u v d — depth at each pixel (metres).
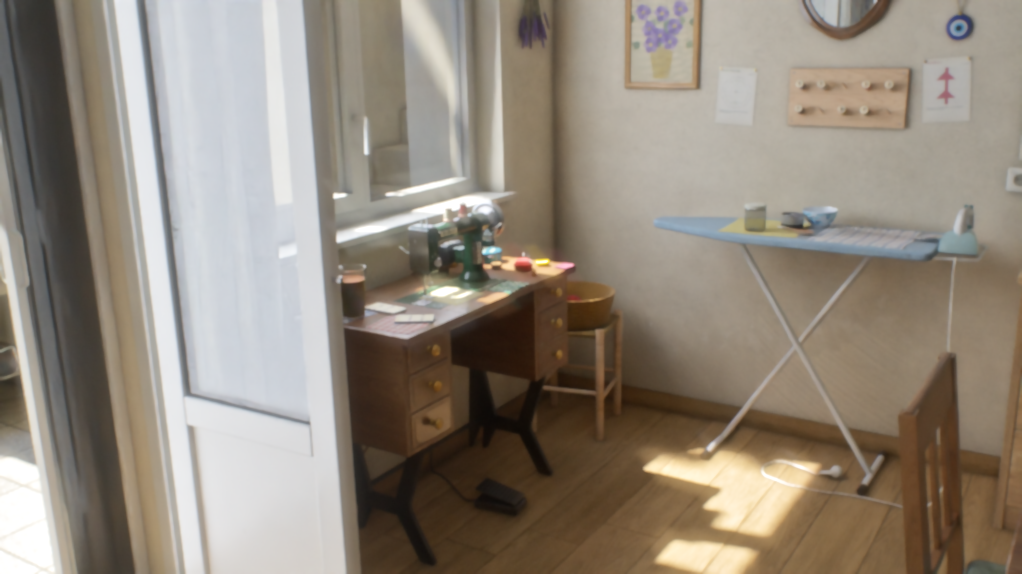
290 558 2.346
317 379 2.129
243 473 2.361
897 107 3.262
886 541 2.974
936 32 3.158
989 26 3.072
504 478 3.456
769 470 3.468
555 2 3.879
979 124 3.153
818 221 3.339
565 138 3.999
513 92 3.719
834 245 3.120
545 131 3.958
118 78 2.287
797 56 3.416
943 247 2.987
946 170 3.239
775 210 3.588
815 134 3.445
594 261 4.061
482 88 3.689
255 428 2.274
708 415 3.929
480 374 3.527
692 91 3.655
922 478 1.686
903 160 3.305
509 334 3.283
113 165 2.364
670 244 3.853
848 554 2.907
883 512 3.151
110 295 2.541
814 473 3.416
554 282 3.286
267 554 2.388
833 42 3.339
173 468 2.475
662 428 3.854
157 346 2.476
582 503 3.260
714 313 3.818
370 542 3.045
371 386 2.719
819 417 3.683
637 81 3.760
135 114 2.228
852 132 3.375
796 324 3.647
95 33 2.283
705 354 3.882
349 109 3.105
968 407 3.378
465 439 3.716
